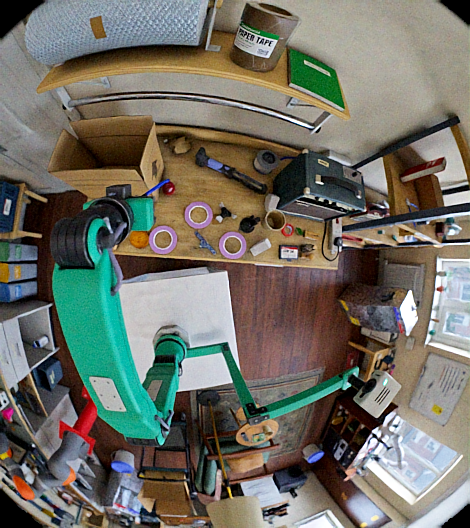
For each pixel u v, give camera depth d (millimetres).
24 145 458
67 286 131
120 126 414
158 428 220
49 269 1249
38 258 1203
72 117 442
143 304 735
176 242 740
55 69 130
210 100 360
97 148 498
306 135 704
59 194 1249
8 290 780
